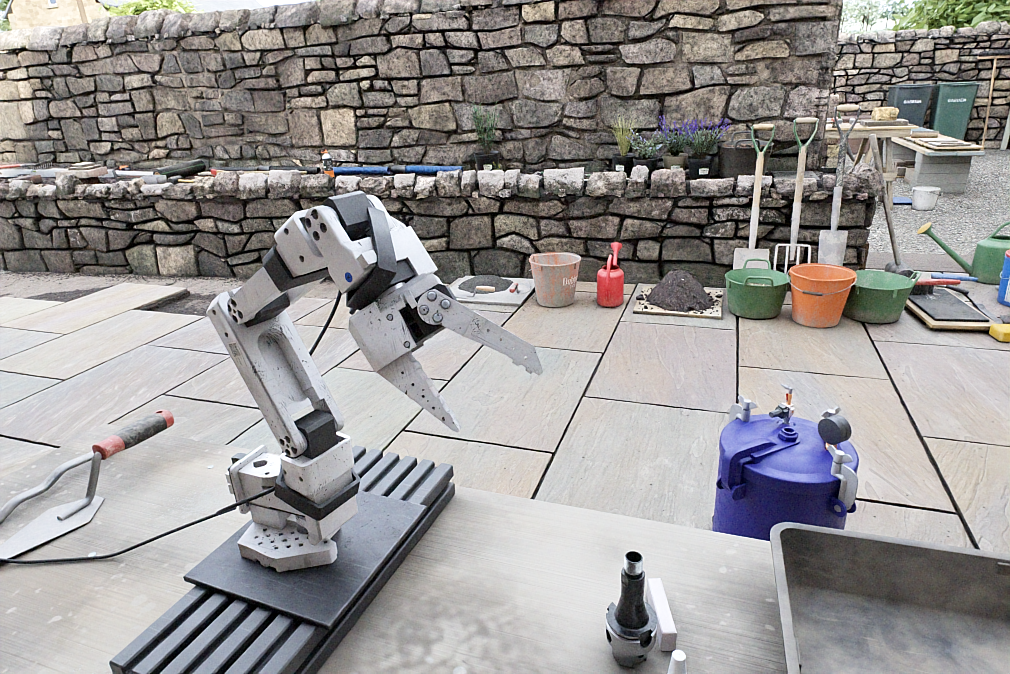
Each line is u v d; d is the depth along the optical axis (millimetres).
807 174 3847
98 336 3518
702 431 2279
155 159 5743
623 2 3991
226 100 5247
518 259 4207
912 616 524
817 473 1371
